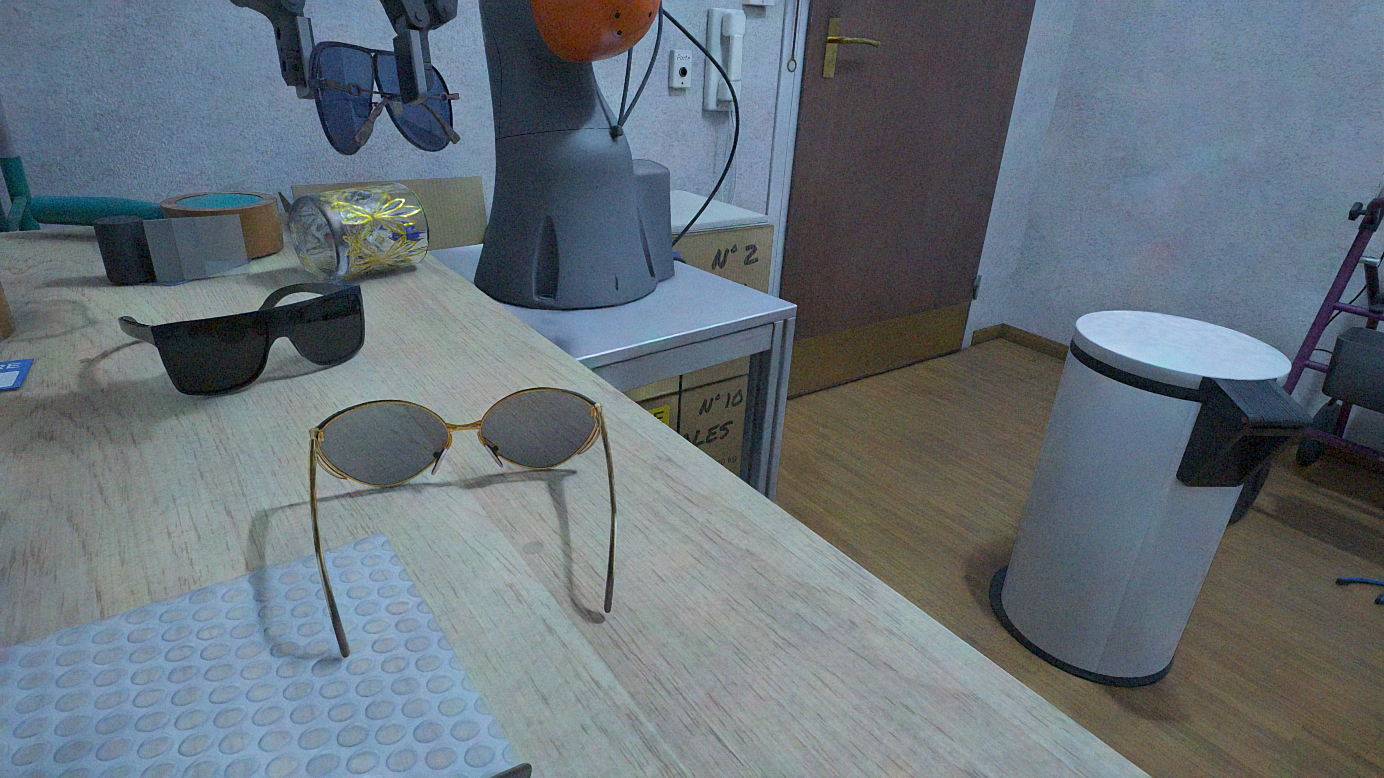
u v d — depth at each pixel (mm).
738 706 272
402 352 553
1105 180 2542
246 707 261
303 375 509
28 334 549
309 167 1381
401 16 435
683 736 259
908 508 1827
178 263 667
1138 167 2450
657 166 1018
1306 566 1691
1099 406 1210
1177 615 1291
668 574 338
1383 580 1658
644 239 1007
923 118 2233
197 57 1230
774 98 1928
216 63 1247
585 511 380
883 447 2103
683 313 929
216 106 1268
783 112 1946
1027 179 2701
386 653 287
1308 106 2070
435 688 273
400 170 1473
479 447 433
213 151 1289
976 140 2412
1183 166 2345
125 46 1175
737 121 1053
